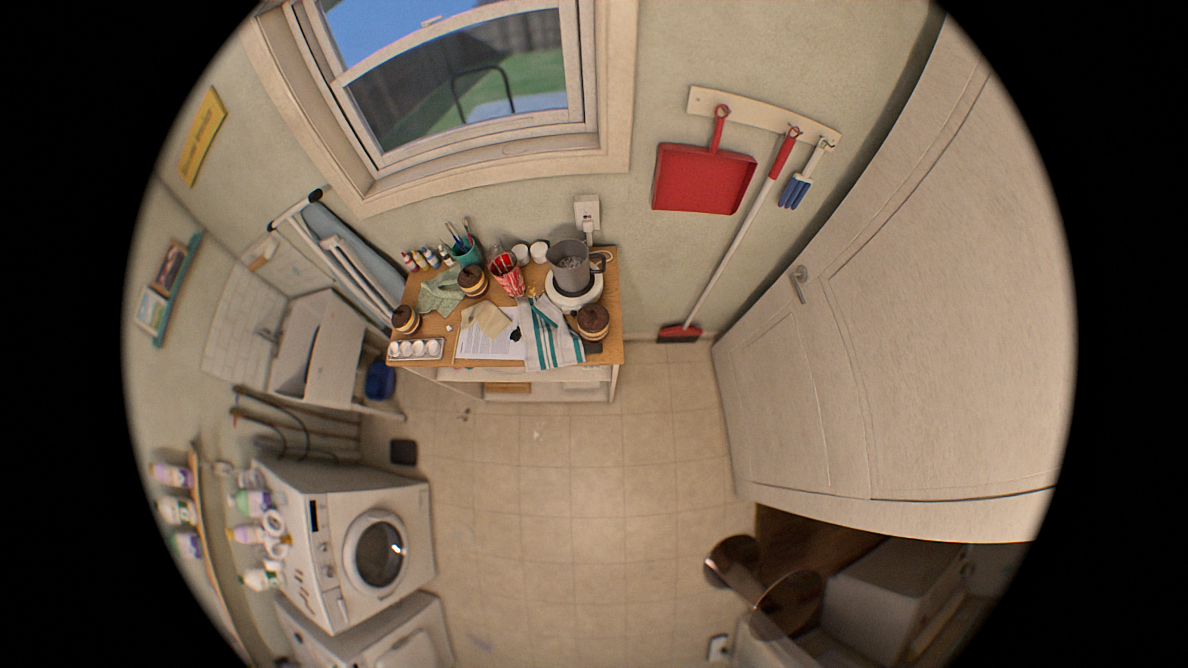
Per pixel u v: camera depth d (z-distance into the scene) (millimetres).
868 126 312
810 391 772
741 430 1307
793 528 1211
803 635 795
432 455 1451
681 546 1246
